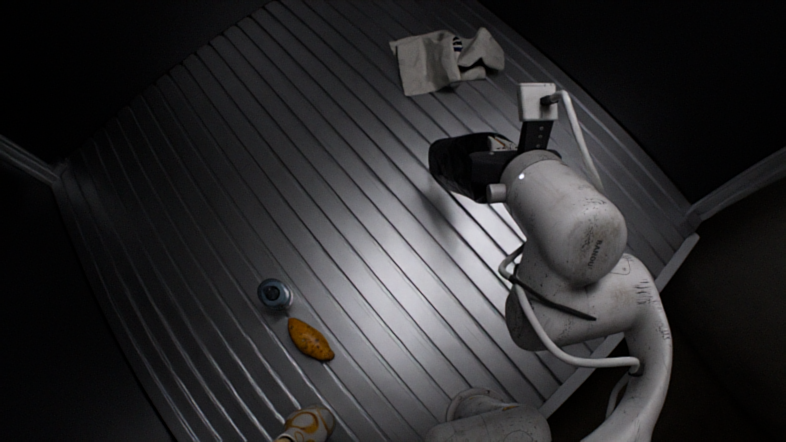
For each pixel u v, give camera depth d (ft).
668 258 2.883
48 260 2.551
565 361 1.028
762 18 1.718
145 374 2.730
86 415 1.912
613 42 2.723
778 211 2.706
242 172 3.184
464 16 3.602
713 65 2.102
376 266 2.940
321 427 2.211
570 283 1.055
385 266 2.939
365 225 3.030
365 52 3.492
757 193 2.796
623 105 3.068
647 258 2.891
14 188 2.611
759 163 2.163
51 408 1.703
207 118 3.348
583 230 0.973
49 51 2.475
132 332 2.825
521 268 1.175
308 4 3.701
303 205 3.088
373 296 2.879
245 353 2.778
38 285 2.254
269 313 2.859
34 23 2.266
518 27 3.498
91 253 3.054
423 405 2.688
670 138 2.828
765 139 2.075
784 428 4.141
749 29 1.792
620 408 1.060
